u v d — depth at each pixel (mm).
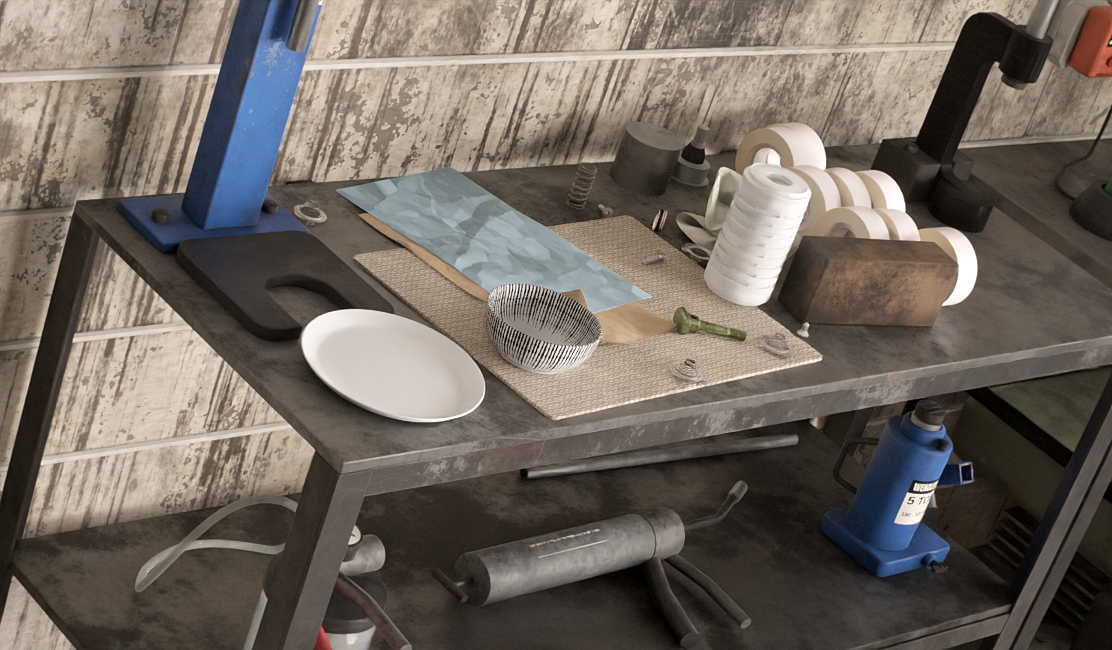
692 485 2984
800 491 3051
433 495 2791
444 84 2556
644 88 2755
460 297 2355
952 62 2878
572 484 2902
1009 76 2809
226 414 2621
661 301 2477
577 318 2319
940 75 3091
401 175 2590
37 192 2297
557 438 2217
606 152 2774
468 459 2153
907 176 2891
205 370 2565
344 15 2418
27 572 2439
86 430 2504
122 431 2537
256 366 2140
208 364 2563
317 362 2159
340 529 2095
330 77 2451
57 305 2335
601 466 2940
